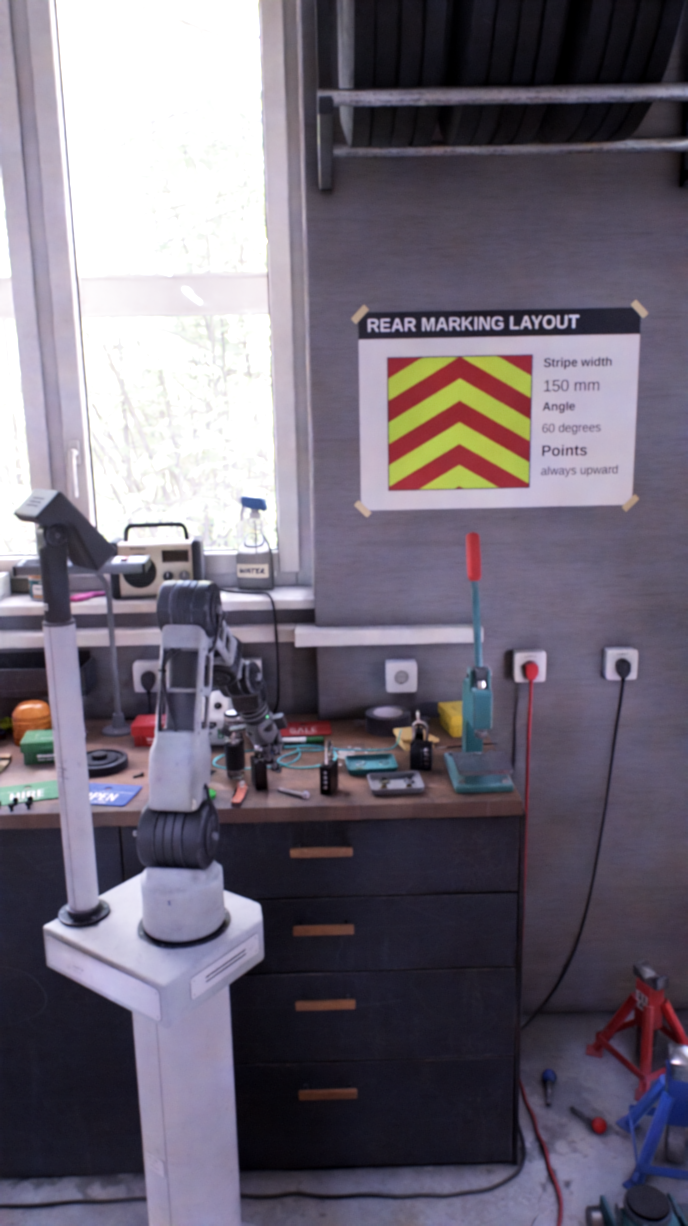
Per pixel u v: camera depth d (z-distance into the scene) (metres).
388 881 2.018
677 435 2.373
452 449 2.369
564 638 2.485
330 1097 2.090
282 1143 2.159
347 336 2.305
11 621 2.508
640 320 2.309
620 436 2.370
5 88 2.350
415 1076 2.126
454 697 2.515
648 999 2.442
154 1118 1.580
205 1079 1.566
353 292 2.283
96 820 1.957
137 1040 1.575
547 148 2.032
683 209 2.255
